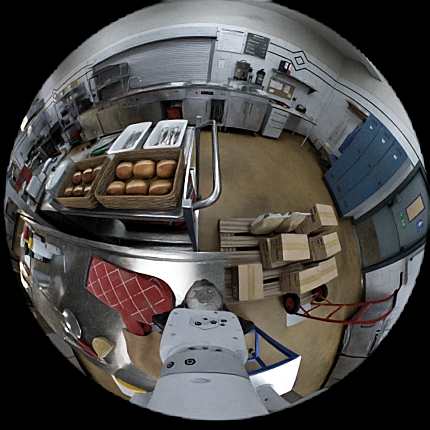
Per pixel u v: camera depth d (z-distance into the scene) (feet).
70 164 1.644
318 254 3.005
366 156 3.060
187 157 1.710
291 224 3.473
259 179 5.806
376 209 3.456
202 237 4.247
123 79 4.234
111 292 0.793
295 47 2.424
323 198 5.940
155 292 0.899
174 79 5.406
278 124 6.799
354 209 4.376
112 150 1.414
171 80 5.426
